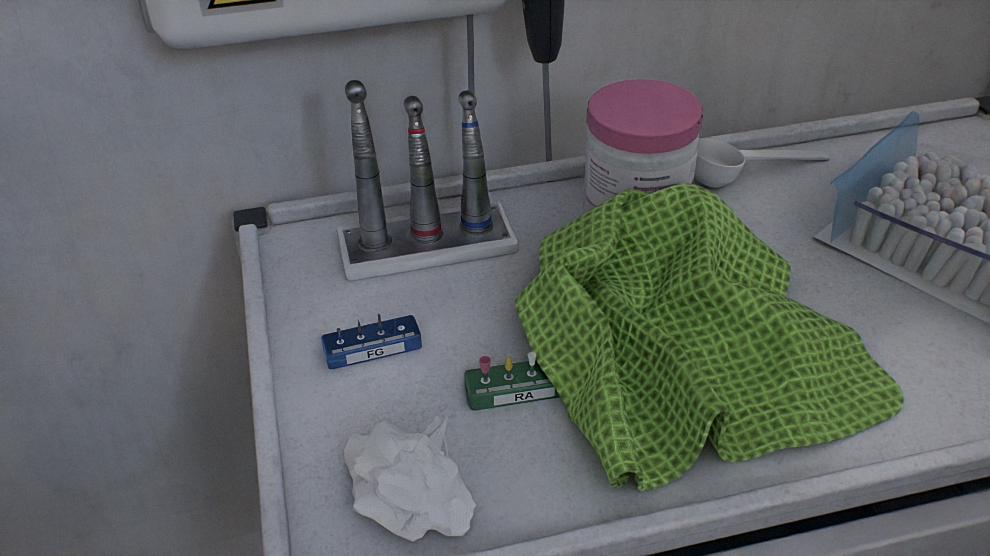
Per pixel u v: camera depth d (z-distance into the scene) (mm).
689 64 760
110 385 816
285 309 602
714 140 703
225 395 855
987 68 836
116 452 865
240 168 720
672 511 466
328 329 587
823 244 643
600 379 495
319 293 613
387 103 716
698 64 762
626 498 487
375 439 487
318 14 560
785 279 600
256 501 950
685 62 758
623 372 550
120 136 681
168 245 746
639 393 536
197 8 541
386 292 613
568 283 533
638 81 642
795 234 652
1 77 636
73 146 677
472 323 589
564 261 547
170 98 673
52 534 909
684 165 614
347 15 565
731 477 496
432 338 579
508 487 493
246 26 554
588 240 584
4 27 617
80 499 890
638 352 544
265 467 491
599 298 574
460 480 477
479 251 631
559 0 616
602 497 487
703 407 486
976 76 839
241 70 673
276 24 558
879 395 534
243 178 726
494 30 701
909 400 534
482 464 505
